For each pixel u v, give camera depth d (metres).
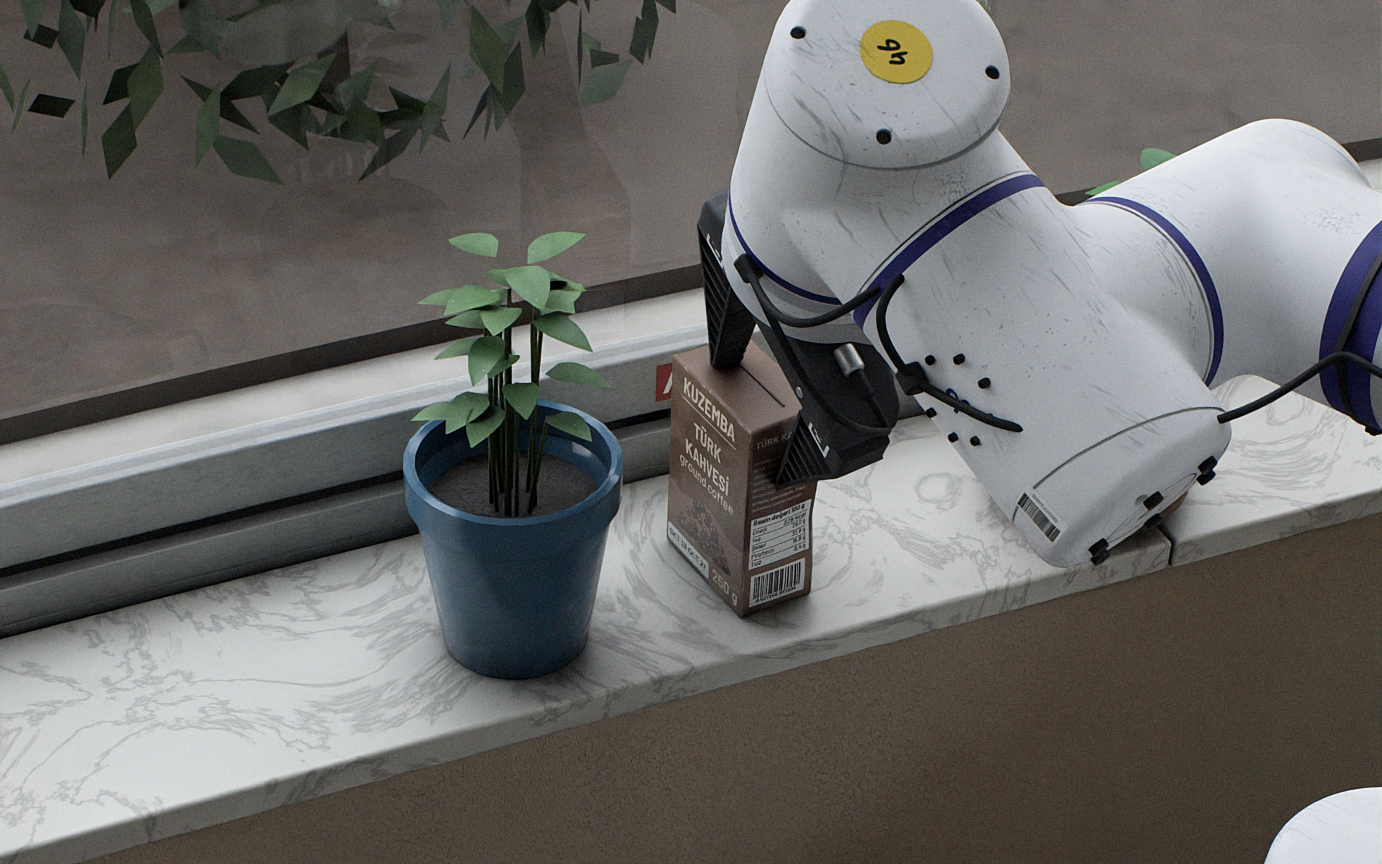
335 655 1.411
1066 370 1.015
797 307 1.141
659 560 1.481
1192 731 1.788
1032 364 1.018
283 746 1.356
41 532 1.404
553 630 1.377
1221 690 1.772
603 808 1.588
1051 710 1.707
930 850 1.751
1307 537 1.703
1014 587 1.477
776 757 1.624
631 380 1.511
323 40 1.285
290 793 1.347
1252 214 1.081
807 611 1.451
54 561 1.449
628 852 1.624
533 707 1.384
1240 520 1.529
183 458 1.417
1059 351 1.016
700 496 1.434
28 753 1.346
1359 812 1.319
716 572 1.449
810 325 1.075
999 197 1.030
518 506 1.352
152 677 1.394
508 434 1.320
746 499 1.387
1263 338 1.083
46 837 1.300
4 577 1.411
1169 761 1.800
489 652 1.384
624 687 1.400
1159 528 1.525
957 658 1.634
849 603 1.457
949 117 1.001
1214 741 1.807
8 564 1.408
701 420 1.401
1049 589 1.491
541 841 1.584
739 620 1.443
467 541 1.317
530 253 1.276
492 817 1.553
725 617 1.445
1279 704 1.811
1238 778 1.848
